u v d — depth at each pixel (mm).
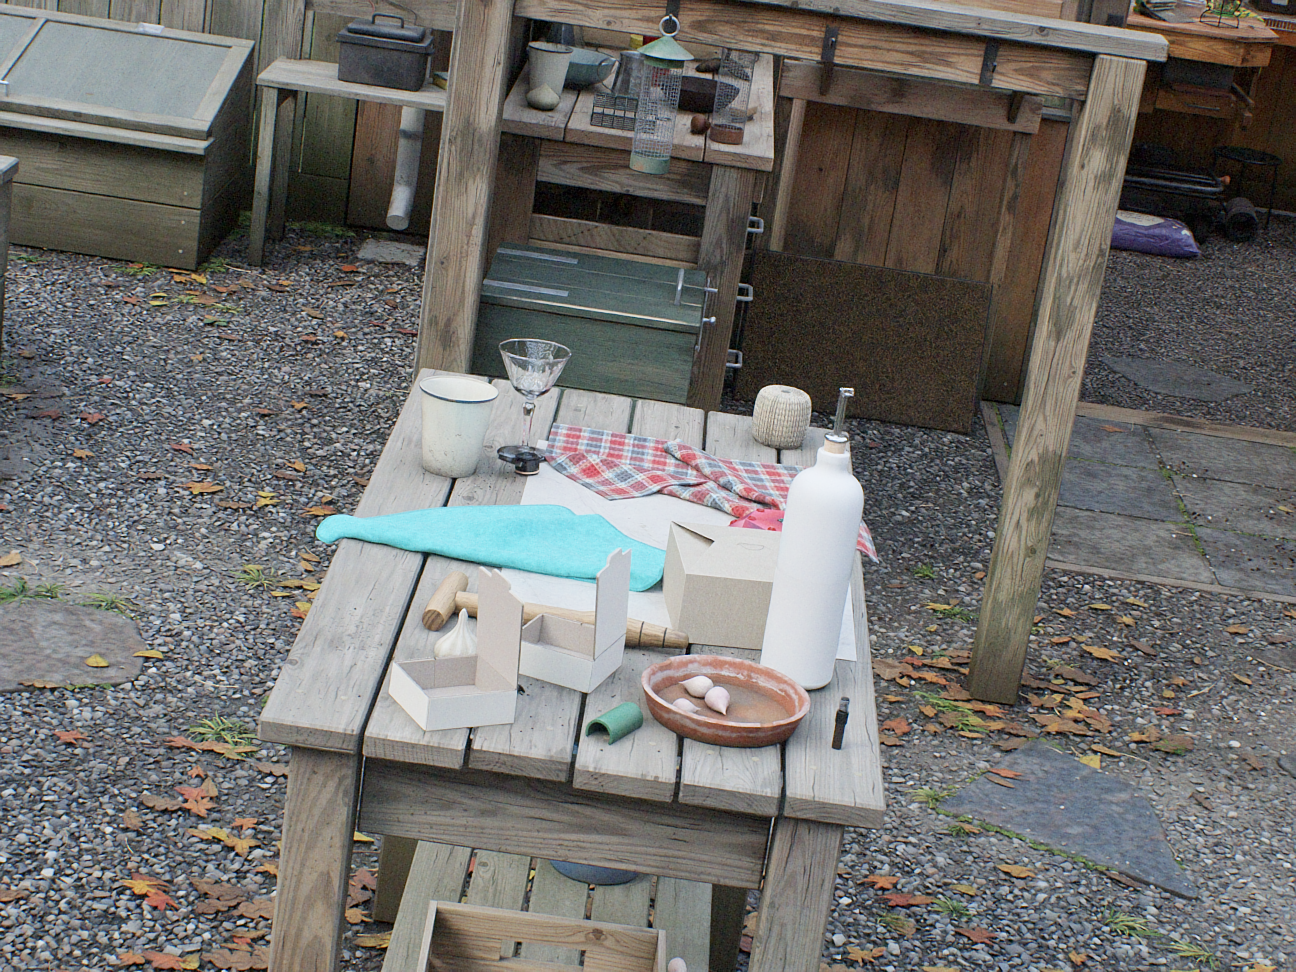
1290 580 5769
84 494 5243
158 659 4514
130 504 5221
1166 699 5010
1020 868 4202
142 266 6888
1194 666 5196
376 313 6810
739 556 2767
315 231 7513
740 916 3715
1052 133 6575
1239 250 9138
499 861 3423
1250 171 9875
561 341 4777
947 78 4510
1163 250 8828
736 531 2853
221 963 3570
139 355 6169
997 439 6483
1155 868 4272
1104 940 4026
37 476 5291
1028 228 6657
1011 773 4547
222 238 7261
